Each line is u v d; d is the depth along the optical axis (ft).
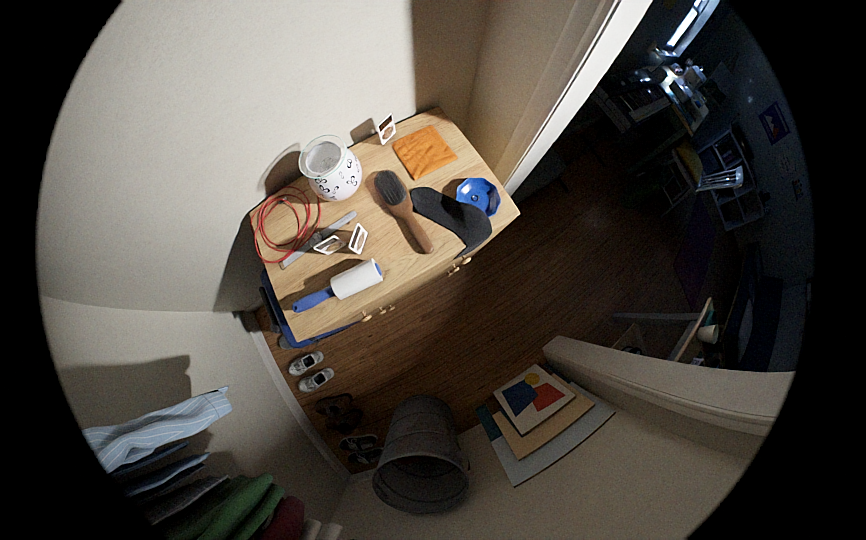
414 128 1.940
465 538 1.260
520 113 1.677
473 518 1.569
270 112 1.184
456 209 1.729
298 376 3.910
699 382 0.865
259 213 1.801
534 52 1.138
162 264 1.424
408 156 1.866
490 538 1.144
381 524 1.828
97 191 0.409
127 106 0.349
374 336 4.093
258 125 1.206
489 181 1.834
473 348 4.040
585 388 2.874
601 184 4.686
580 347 3.109
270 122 1.253
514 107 1.694
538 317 4.130
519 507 1.465
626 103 2.184
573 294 4.202
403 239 1.745
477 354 4.017
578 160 4.804
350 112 1.615
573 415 2.367
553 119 1.451
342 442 3.529
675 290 4.129
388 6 0.913
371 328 4.122
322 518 1.910
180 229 1.356
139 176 0.712
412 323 4.140
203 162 1.102
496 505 1.657
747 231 3.545
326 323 1.625
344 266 1.708
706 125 4.181
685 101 2.439
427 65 1.527
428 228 1.760
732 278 4.065
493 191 1.765
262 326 4.099
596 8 0.541
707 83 2.539
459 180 1.836
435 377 3.939
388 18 0.998
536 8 0.850
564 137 4.931
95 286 0.638
